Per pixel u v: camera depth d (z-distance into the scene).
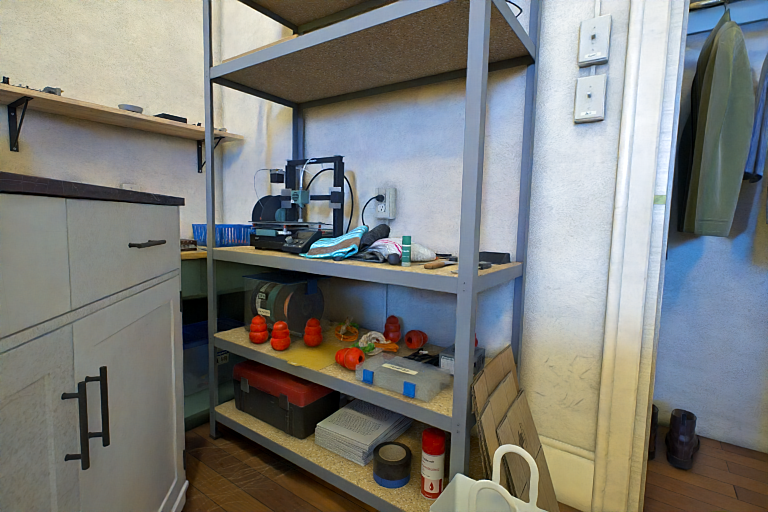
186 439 1.526
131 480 0.808
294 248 1.250
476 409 0.911
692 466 1.437
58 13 1.563
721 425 1.607
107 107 1.512
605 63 1.109
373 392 1.060
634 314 1.096
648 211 1.059
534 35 1.192
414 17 0.995
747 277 1.534
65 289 0.576
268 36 1.912
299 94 1.649
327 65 1.325
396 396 1.025
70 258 0.587
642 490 1.157
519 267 1.196
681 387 1.676
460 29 1.052
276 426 1.400
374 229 1.244
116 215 0.726
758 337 1.526
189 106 2.020
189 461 1.392
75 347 0.602
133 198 0.774
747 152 1.124
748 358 1.547
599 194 1.137
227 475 1.322
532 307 1.266
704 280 1.610
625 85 1.069
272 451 1.330
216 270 1.605
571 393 1.214
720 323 1.589
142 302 0.842
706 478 1.371
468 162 0.860
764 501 1.264
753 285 1.525
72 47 1.608
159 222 0.934
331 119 1.711
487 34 0.841
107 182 1.744
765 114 1.209
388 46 1.167
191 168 2.053
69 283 0.588
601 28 1.079
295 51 1.153
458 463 0.920
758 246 1.510
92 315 0.648
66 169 1.620
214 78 1.447
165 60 1.908
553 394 1.245
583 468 1.190
